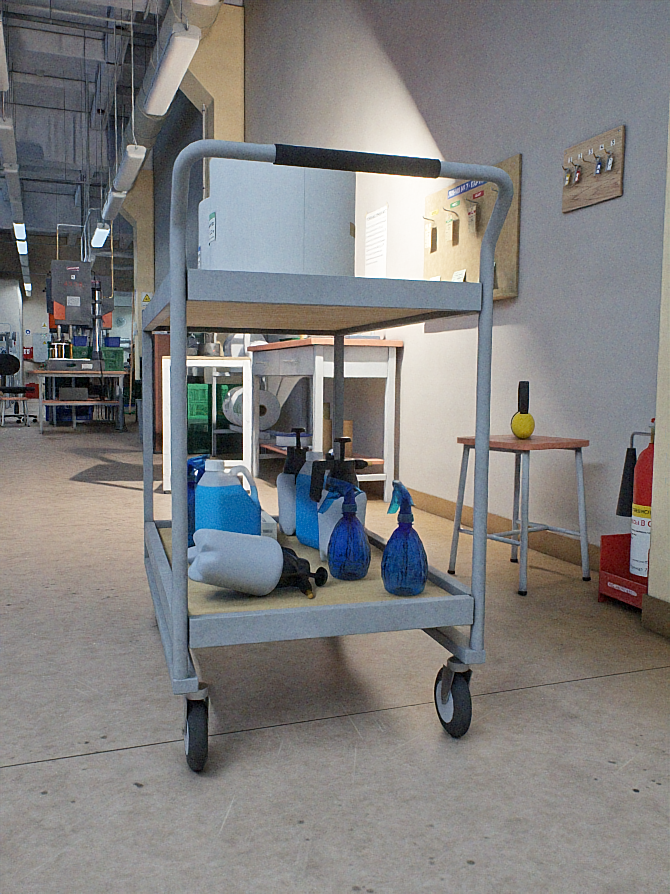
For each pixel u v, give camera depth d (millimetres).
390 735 1436
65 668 1748
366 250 4505
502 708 1559
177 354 1203
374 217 4389
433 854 1078
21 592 2355
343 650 1882
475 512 1378
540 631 2039
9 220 17417
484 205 3283
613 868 1051
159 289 1429
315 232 1390
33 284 23077
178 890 997
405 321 1677
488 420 1363
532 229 2991
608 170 2567
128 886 1004
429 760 1344
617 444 2573
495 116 3217
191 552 1405
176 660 1244
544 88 2904
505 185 1255
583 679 1713
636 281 2476
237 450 6703
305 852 1080
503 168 3144
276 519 2171
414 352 3955
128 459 6125
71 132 12169
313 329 2131
